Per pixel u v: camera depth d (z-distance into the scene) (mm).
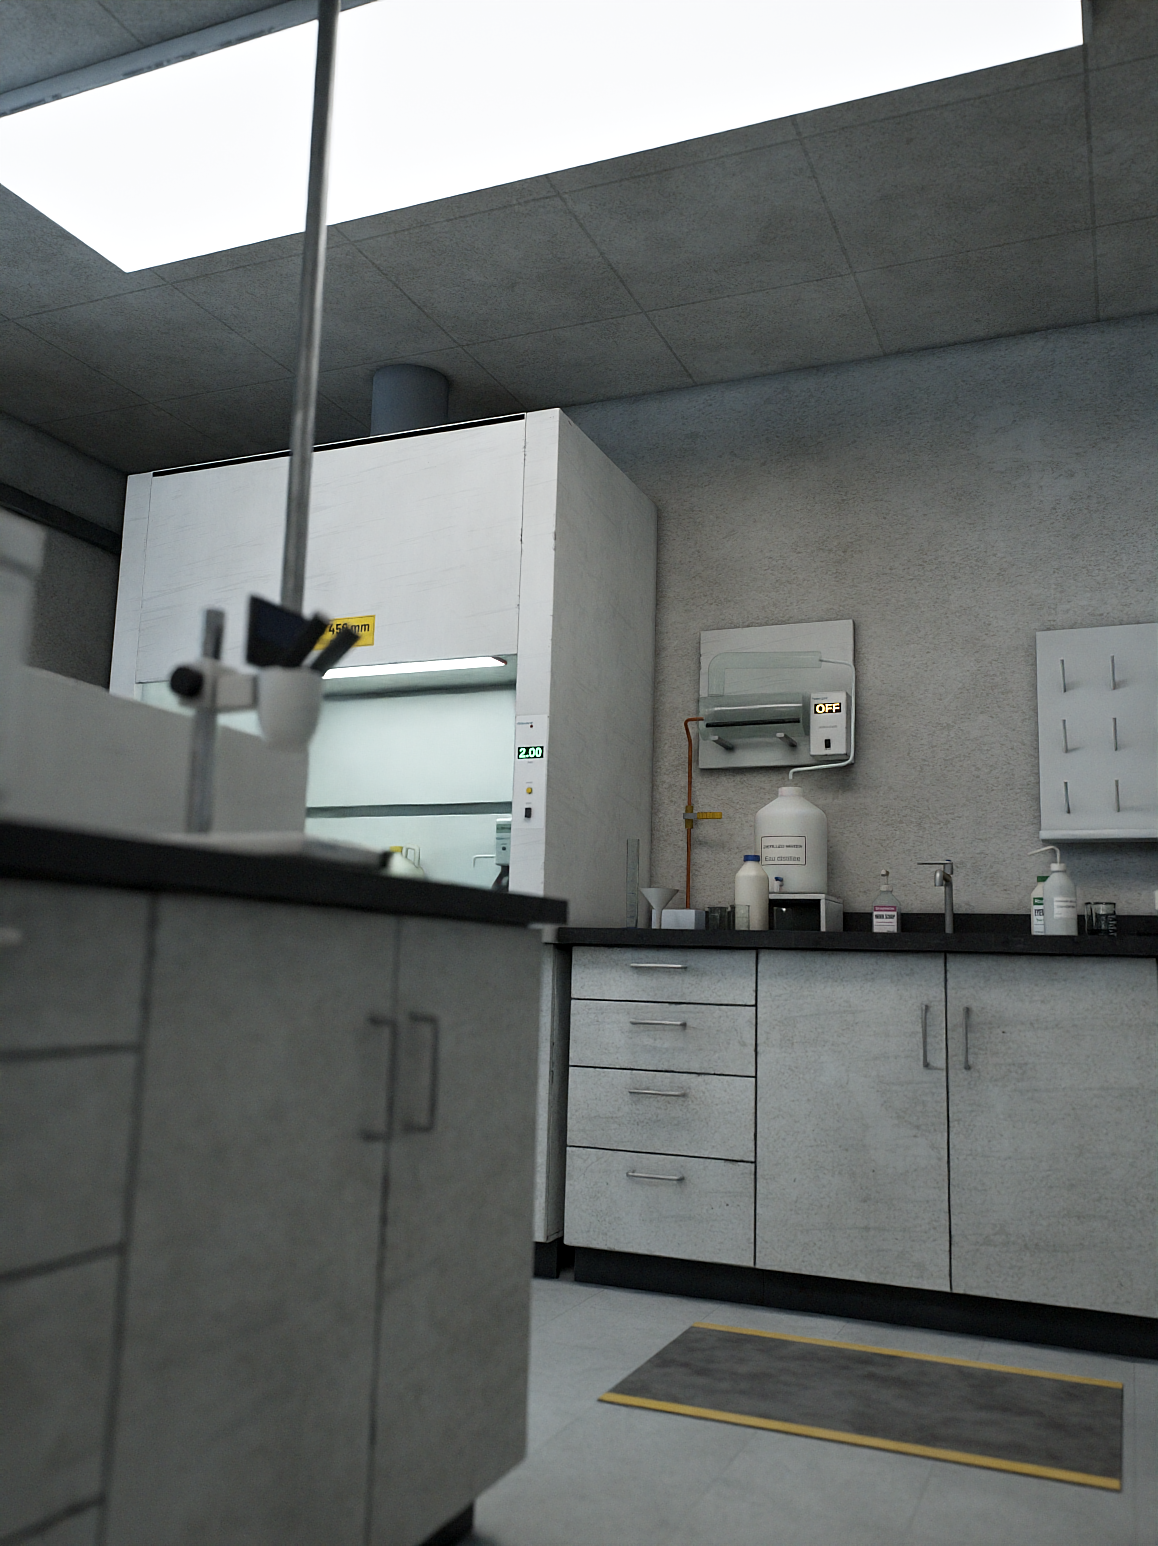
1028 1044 2870
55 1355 1039
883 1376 2566
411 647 3533
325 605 3670
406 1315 1534
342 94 2752
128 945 1129
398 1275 1521
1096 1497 2010
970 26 2507
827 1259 2969
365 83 2715
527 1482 1999
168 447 4834
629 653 3898
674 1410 2331
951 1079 2923
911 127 2898
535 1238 3256
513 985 1830
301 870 1319
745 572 4036
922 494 3852
